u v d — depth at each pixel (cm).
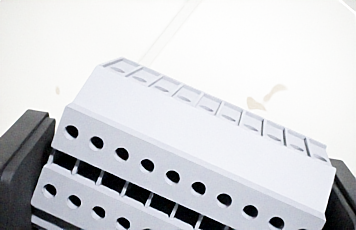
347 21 14.7
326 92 15.2
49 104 16.6
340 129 15.3
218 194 11.6
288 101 15.4
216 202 11.6
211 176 11.5
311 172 12.2
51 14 16.0
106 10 15.7
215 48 15.4
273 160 12.2
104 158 11.8
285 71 15.2
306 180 12.1
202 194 11.7
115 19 15.7
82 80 16.2
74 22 15.9
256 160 12.1
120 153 12.4
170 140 12.0
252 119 14.4
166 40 15.7
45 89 16.5
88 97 12.3
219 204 11.7
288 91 15.3
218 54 15.4
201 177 11.6
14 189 10.6
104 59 16.0
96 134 11.8
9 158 10.6
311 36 14.9
